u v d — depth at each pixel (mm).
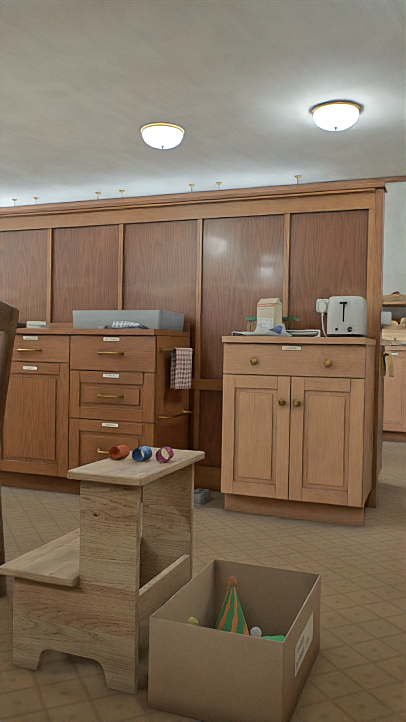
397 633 1751
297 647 1377
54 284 3842
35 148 5428
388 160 5578
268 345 2898
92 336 3204
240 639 1286
